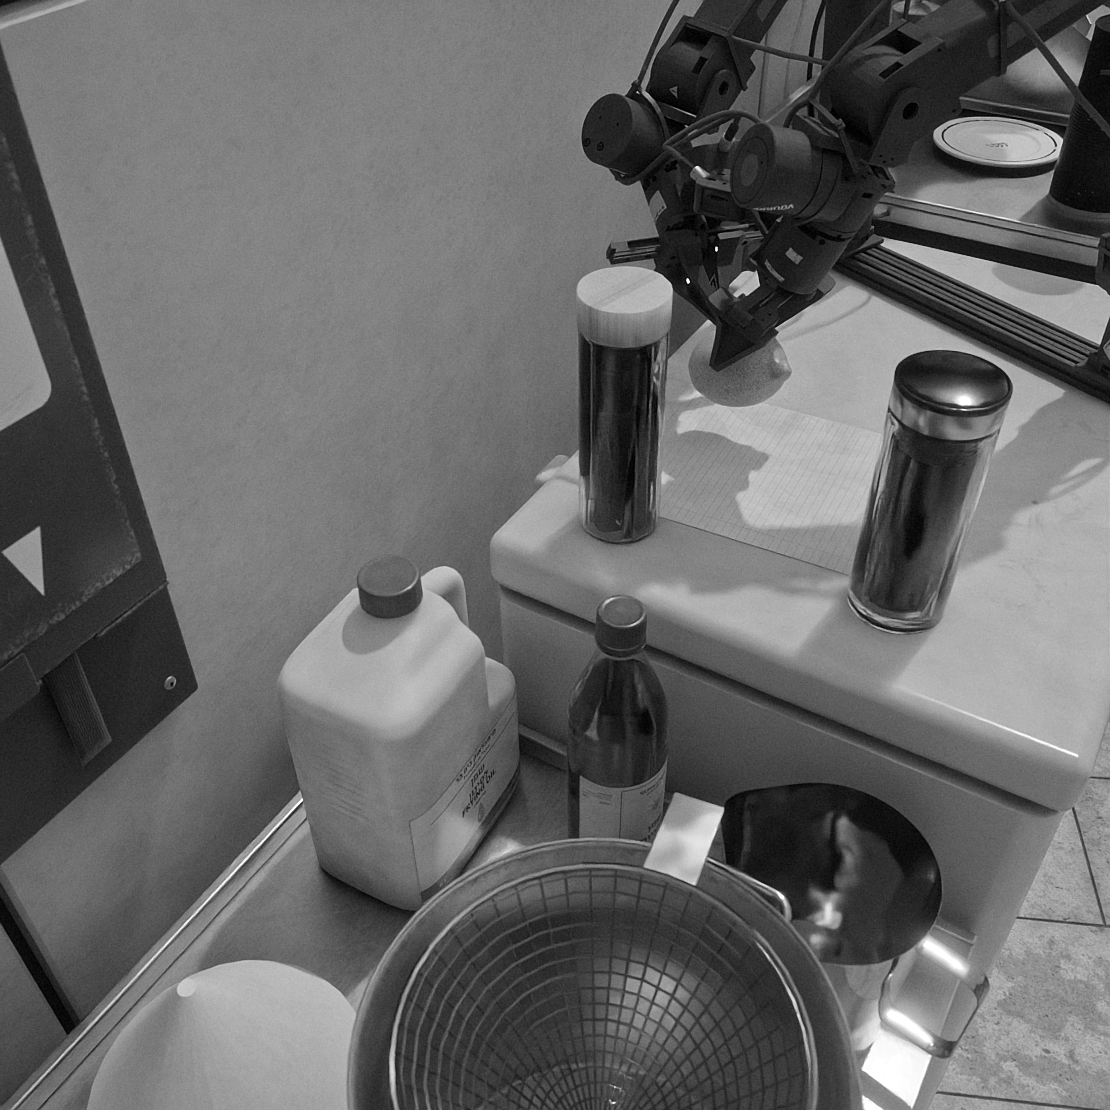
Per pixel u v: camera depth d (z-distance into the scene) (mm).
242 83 761
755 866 888
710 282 1066
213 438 851
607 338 839
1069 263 1394
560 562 959
